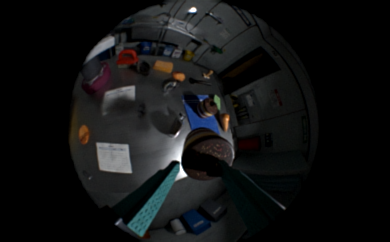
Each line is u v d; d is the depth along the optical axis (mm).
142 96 234
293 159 436
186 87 360
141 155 200
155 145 236
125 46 528
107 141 135
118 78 170
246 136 1943
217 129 420
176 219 671
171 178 59
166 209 716
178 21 438
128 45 557
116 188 101
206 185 1279
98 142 107
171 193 886
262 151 1475
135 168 176
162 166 231
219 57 1716
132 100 209
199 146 91
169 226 514
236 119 1635
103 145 120
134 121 208
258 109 1494
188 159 93
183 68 379
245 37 704
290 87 550
